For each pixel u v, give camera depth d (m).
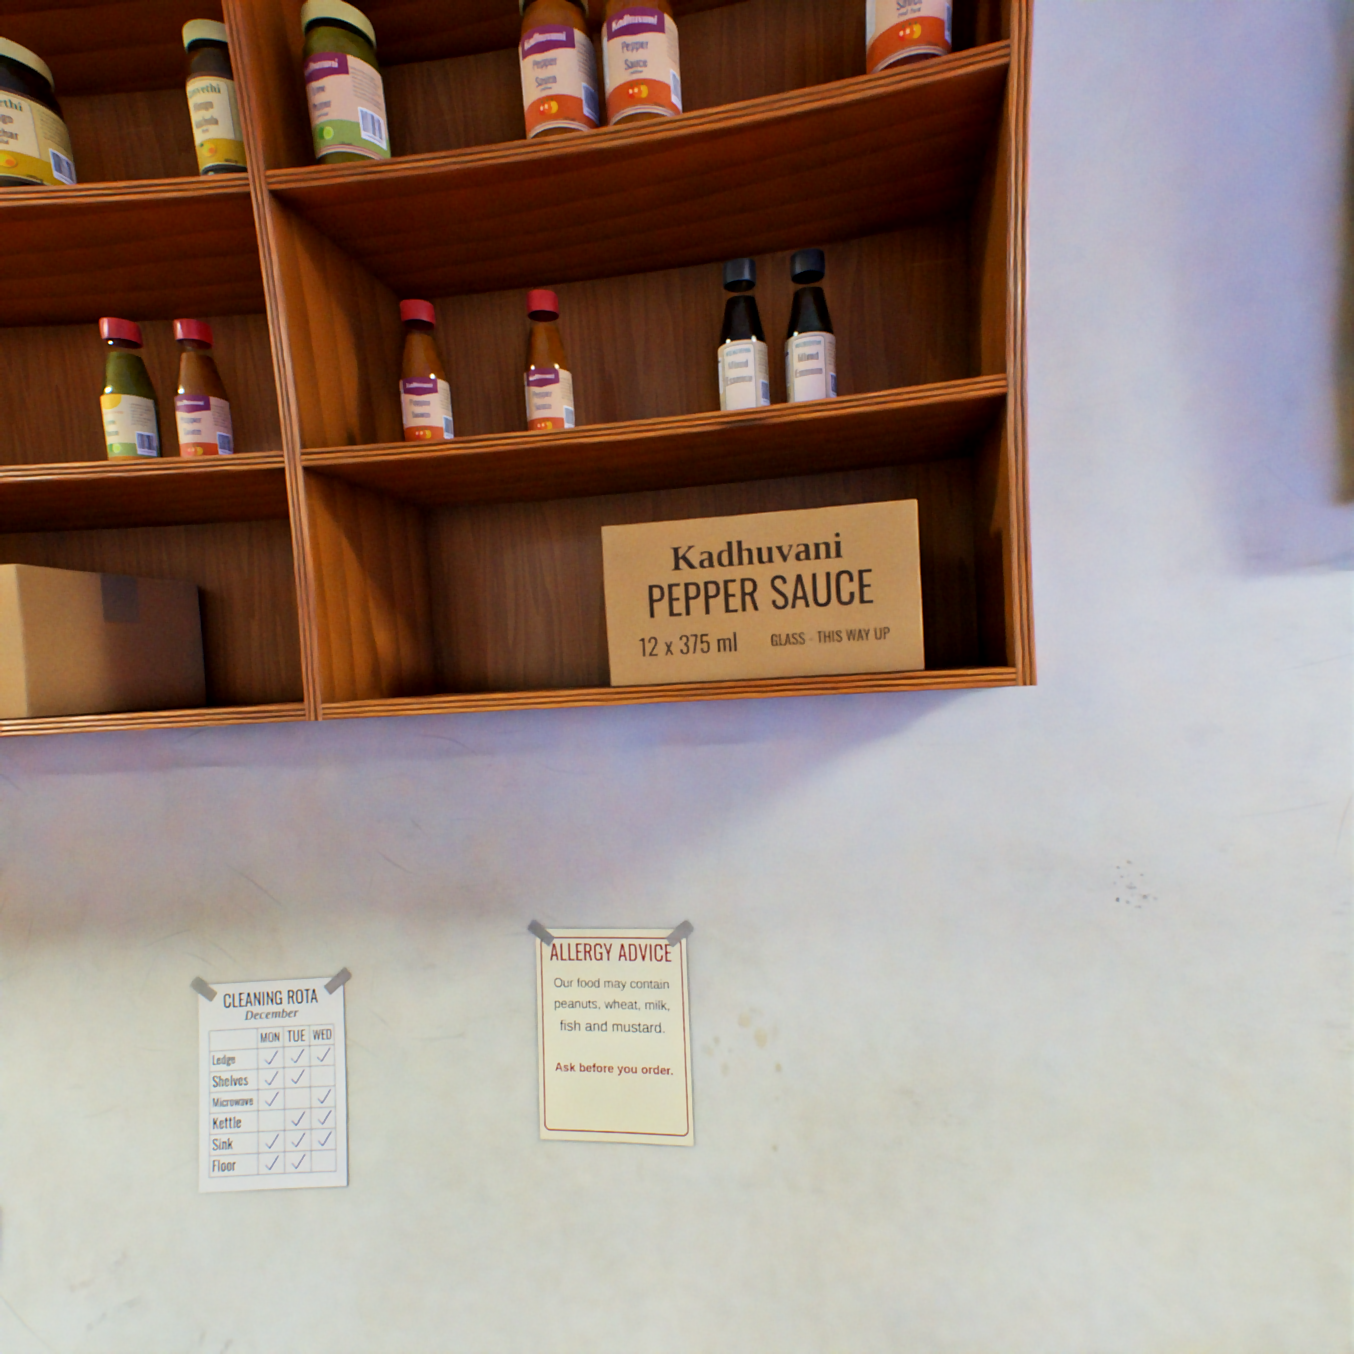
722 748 1.232
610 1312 1.280
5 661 1.106
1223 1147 1.136
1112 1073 1.154
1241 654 1.114
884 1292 1.212
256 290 1.255
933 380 1.160
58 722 1.086
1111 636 1.138
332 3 1.032
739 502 1.210
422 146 1.277
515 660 1.275
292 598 1.334
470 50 1.252
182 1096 1.392
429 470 1.058
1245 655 1.114
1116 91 1.128
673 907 1.251
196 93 1.068
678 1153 1.258
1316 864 1.108
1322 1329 1.127
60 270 1.214
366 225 1.088
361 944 1.338
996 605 0.990
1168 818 1.133
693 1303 1.259
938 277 1.157
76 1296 1.422
